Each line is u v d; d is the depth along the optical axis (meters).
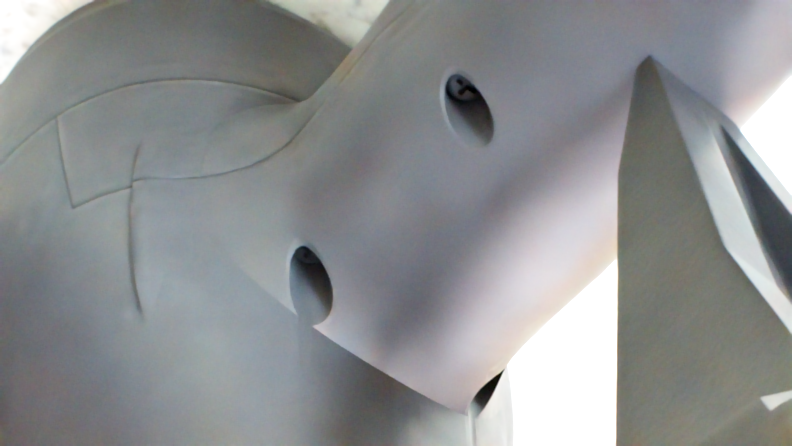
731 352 0.108
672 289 0.120
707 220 0.122
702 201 0.124
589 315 0.255
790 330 0.104
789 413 0.074
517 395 0.273
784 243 0.143
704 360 0.110
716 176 0.132
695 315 0.115
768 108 0.218
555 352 0.263
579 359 0.264
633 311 0.123
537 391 0.271
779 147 0.224
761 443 0.074
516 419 0.278
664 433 0.109
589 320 0.256
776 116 0.219
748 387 0.104
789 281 0.142
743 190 0.146
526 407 0.275
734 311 0.111
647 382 0.115
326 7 0.213
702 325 0.113
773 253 0.143
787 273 0.142
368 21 0.214
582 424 0.277
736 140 0.149
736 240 0.121
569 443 0.282
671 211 0.127
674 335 0.116
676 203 0.128
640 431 0.112
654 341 0.117
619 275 0.128
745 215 0.129
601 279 0.249
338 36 0.217
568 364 0.265
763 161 0.151
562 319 0.257
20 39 0.222
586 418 0.276
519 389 0.272
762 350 0.105
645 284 0.124
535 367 0.267
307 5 0.213
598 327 0.257
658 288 0.122
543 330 0.259
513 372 0.268
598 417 0.275
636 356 0.118
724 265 0.116
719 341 0.110
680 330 0.115
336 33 0.216
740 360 0.107
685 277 0.119
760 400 0.076
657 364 0.115
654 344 0.117
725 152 0.147
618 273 0.129
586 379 0.268
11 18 0.219
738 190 0.146
